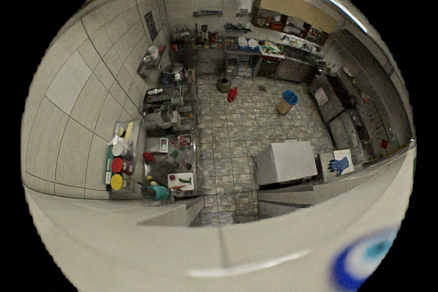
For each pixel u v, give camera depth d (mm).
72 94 415
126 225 205
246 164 2429
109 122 836
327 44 2155
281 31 2018
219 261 100
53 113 289
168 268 83
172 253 117
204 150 2494
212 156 2461
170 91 1414
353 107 1992
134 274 61
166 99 1309
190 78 1952
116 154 774
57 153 338
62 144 378
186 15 1829
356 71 1663
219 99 2913
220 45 2377
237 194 2243
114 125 906
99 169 702
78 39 279
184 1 1479
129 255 92
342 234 79
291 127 2744
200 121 2701
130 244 121
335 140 2469
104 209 334
